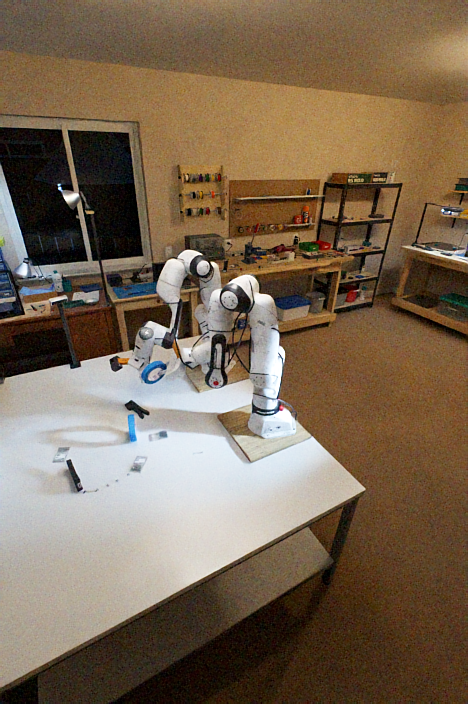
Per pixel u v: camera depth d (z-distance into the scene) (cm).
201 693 130.4
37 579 99.6
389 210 456.5
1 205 274.2
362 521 193.8
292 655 140.8
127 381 188.6
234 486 128.9
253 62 249.2
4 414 163.1
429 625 150.6
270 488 128.3
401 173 436.1
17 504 121.0
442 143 426.9
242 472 134.7
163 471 134.6
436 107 412.7
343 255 373.0
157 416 163.3
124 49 224.0
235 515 118.3
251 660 139.2
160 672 119.6
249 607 136.0
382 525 191.8
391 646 143.9
